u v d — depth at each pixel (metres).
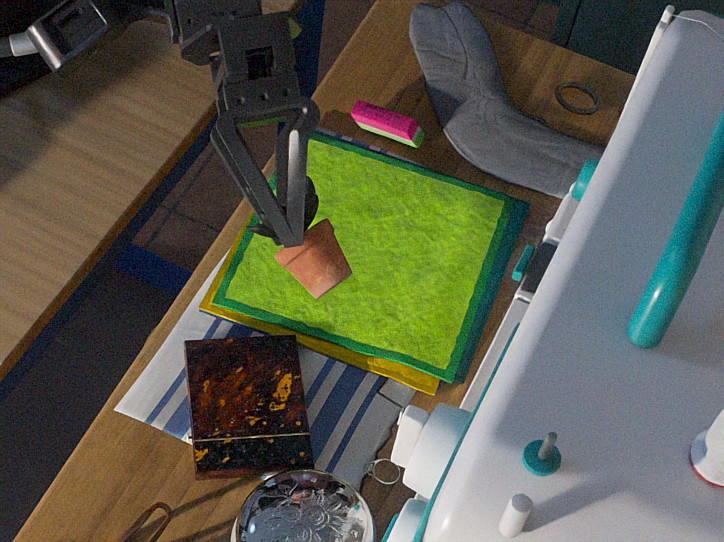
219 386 0.813
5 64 1.017
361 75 0.975
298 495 0.741
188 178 1.883
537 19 2.113
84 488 0.787
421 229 0.898
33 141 0.994
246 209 0.903
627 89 0.995
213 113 1.039
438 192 0.915
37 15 1.046
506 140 0.951
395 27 1.004
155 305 1.462
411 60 0.988
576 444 0.495
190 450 0.807
